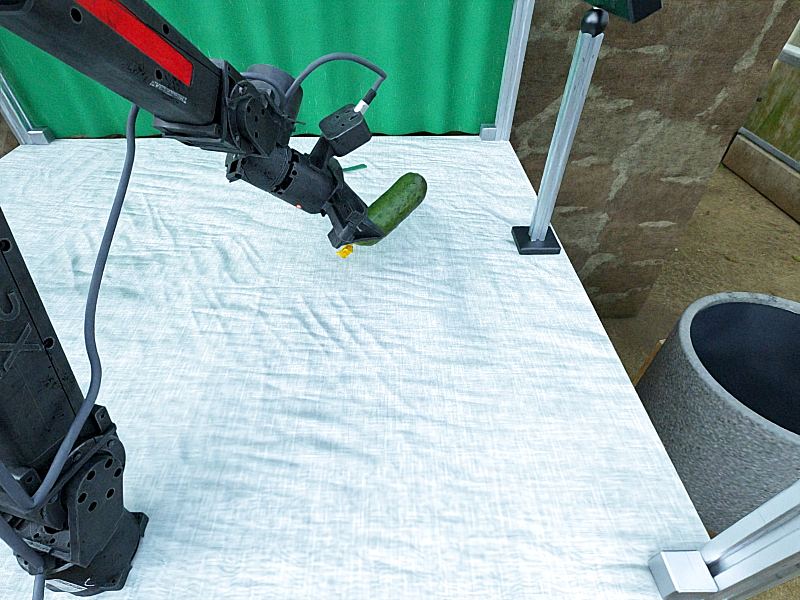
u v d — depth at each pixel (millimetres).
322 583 332
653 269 1436
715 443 797
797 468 720
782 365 1001
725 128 1117
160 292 574
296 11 793
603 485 387
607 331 1553
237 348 504
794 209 2086
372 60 857
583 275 1458
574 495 380
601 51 988
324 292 574
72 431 258
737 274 1805
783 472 738
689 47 981
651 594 326
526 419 435
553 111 1080
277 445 415
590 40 461
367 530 359
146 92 296
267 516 368
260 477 392
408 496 380
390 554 346
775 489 770
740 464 778
